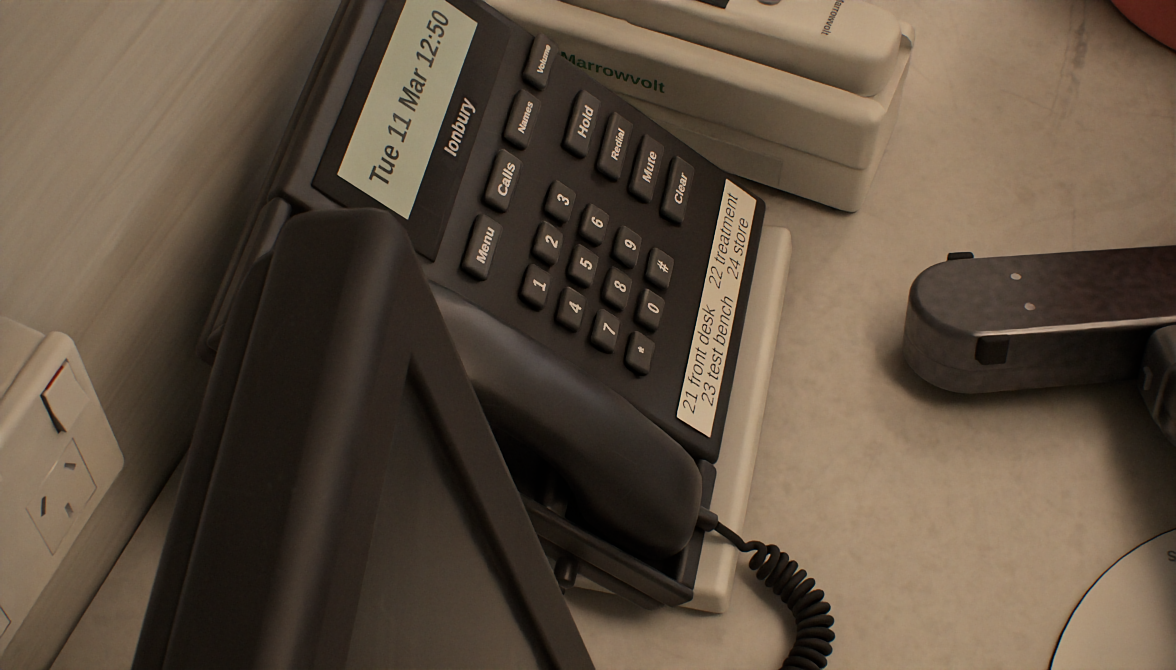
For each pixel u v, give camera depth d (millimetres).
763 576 619
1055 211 737
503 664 266
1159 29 790
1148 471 660
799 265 718
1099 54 795
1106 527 645
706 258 666
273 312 207
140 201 564
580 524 593
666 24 700
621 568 588
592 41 707
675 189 663
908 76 783
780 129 703
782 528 645
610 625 621
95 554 618
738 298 670
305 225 214
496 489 256
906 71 721
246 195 641
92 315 558
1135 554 634
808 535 643
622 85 721
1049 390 682
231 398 205
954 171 749
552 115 640
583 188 637
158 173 569
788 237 702
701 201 677
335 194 560
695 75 698
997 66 788
